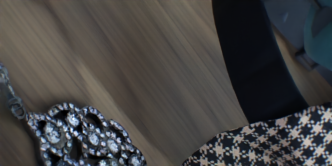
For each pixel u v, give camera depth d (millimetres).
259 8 268
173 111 265
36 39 231
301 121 228
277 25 334
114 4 267
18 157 207
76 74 238
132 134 245
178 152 258
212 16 311
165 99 265
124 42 262
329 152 233
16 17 229
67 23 244
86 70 242
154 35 276
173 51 280
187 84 278
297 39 340
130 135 244
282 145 235
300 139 231
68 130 221
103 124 233
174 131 261
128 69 257
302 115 228
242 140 240
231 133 238
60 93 229
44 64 229
